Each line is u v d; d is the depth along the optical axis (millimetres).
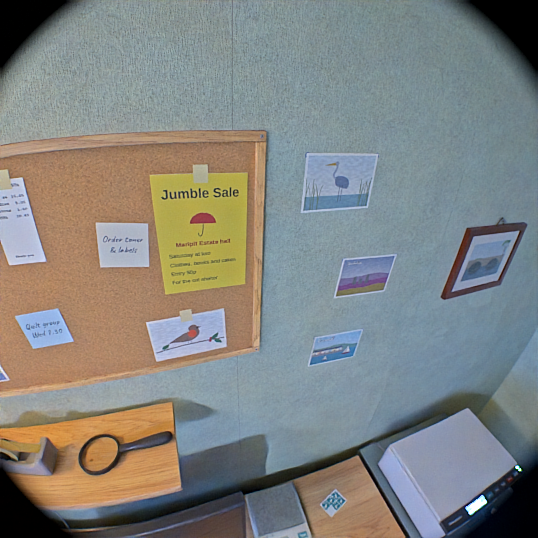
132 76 348
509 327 1135
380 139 509
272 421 855
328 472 1037
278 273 584
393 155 534
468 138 571
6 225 371
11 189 352
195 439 780
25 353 477
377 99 469
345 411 976
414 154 548
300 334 698
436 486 858
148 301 510
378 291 710
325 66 418
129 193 412
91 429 566
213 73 378
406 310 794
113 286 474
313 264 602
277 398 801
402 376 988
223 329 597
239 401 753
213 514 578
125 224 431
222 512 585
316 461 1126
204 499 1002
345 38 405
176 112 388
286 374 759
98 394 590
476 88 516
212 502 598
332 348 764
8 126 323
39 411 561
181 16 331
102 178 390
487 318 1007
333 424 997
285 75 408
